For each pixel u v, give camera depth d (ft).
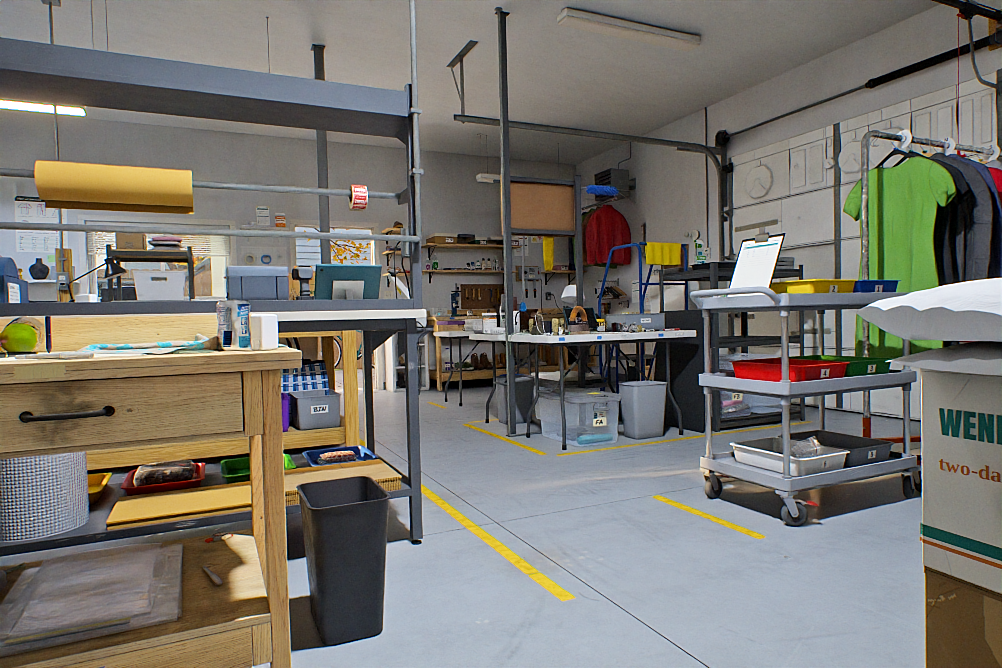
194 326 6.017
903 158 10.896
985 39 13.788
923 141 10.851
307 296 7.554
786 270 15.953
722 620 5.776
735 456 9.528
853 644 5.304
